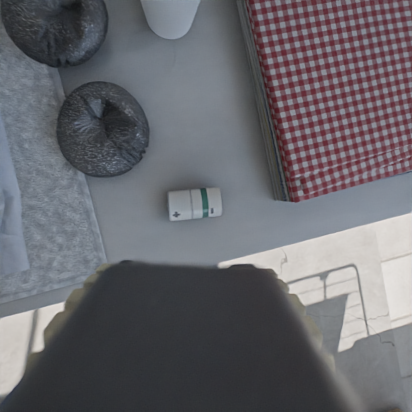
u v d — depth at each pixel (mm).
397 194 379
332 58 318
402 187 379
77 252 318
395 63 330
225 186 344
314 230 363
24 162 306
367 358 1349
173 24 292
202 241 342
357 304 1331
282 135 313
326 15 315
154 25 305
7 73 301
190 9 274
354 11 320
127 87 323
